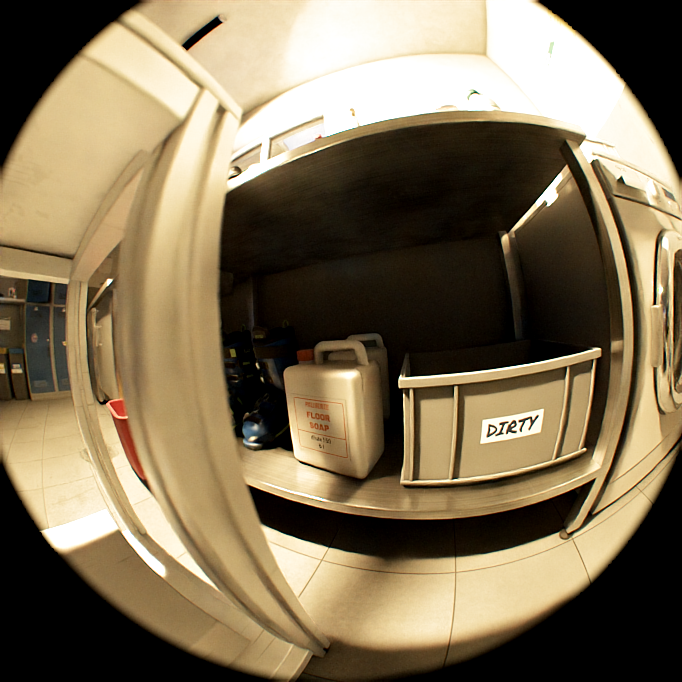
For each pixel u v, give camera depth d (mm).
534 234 512
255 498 512
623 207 127
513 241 678
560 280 413
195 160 74
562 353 310
